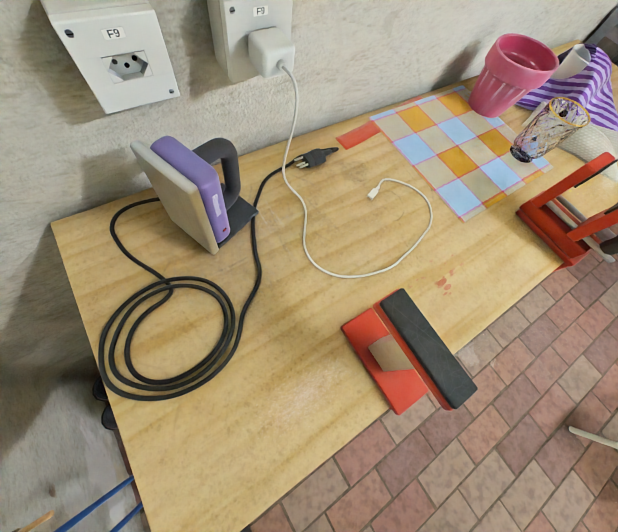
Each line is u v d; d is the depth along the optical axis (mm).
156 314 386
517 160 628
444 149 610
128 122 371
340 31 427
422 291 458
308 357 390
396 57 545
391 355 338
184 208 336
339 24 417
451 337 431
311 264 451
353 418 365
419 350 279
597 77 626
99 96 278
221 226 396
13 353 668
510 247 522
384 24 460
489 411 1234
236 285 420
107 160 396
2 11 239
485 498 1094
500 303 468
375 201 523
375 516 1025
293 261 449
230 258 436
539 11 691
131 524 891
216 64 367
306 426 354
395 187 545
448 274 478
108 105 289
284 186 509
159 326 380
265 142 542
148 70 282
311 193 510
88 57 249
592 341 1455
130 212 446
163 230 441
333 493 1034
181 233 443
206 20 320
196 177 301
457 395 265
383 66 543
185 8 301
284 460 336
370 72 538
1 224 391
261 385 367
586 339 1452
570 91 657
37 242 453
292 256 452
